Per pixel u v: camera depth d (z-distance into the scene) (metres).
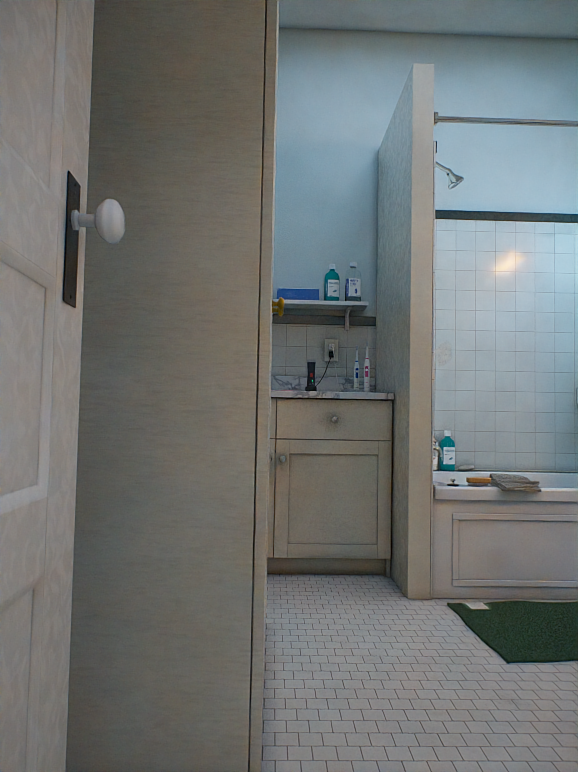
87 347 1.110
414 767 1.158
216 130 1.138
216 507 1.103
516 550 2.280
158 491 1.101
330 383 3.029
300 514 2.543
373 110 3.127
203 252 1.126
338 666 1.623
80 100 0.764
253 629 1.097
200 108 1.139
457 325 3.076
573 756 1.208
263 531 1.106
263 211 1.136
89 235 1.121
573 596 2.278
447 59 3.154
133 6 1.145
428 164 2.328
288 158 3.101
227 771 1.080
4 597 0.562
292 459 2.554
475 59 3.159
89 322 1.112
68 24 0.709
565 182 3.140
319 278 3.074
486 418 3.057
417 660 1.675
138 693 1.082
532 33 3.142
